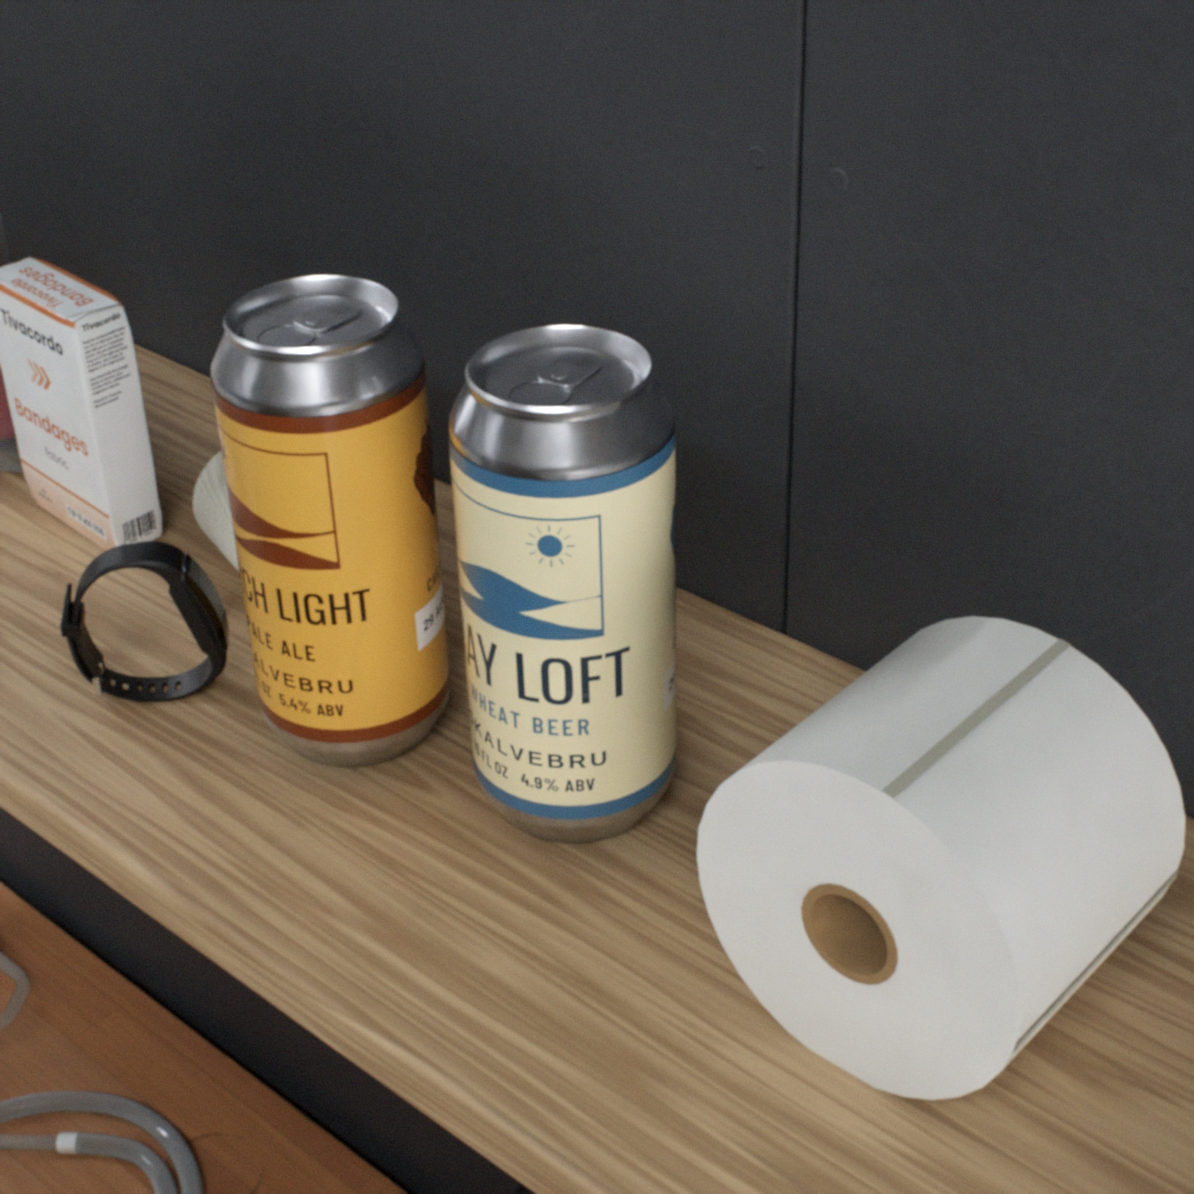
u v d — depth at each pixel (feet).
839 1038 1.730
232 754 2.165
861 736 1.618
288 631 2.023
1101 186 1.784
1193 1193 1.615
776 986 1.760
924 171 1.912
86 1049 4.010
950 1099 1.712
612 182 2.211
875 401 2.086
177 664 2.317
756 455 2.244
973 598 2.112
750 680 2.258
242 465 1.934
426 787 2.106
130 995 4.141
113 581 2.478
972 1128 1.683
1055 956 1.577
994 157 1.850
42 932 4.314
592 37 2.135
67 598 2.168
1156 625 1.959
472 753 2.155
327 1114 3.877
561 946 1.891
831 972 1.696
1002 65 1.799
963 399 2.003
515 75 2.242
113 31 2.755
